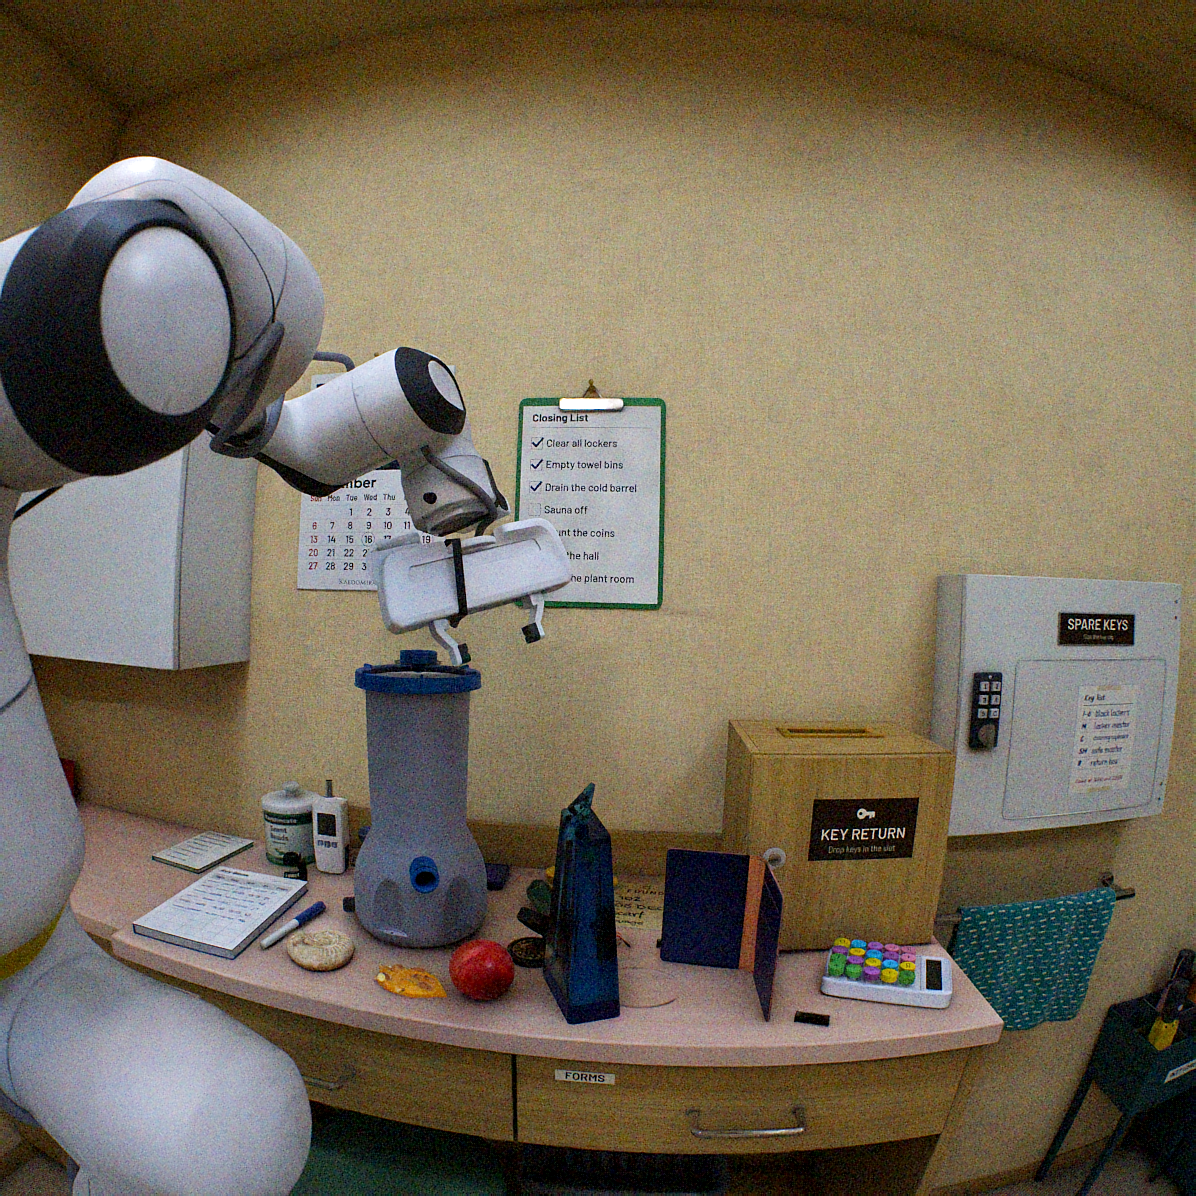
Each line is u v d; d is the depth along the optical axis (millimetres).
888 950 630
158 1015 206
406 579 605
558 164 992
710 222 966
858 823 693
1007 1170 876
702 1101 541
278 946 661
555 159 993
